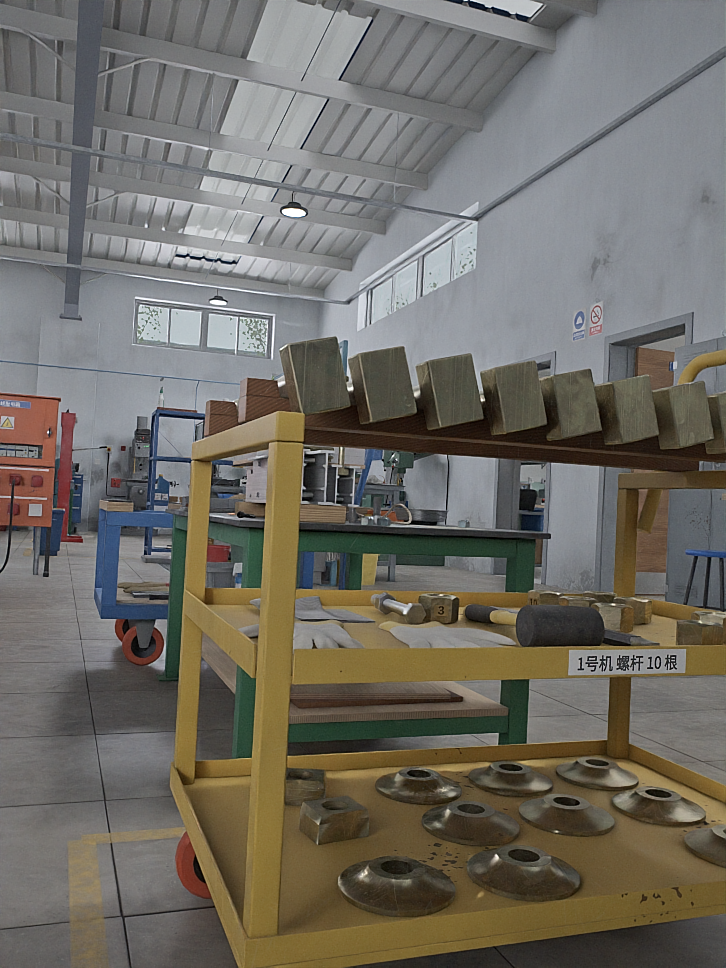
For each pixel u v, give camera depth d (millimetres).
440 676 897
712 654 1017
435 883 1003
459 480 9571
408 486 10957
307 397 908
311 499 1968
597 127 7415
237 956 852
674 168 6427
